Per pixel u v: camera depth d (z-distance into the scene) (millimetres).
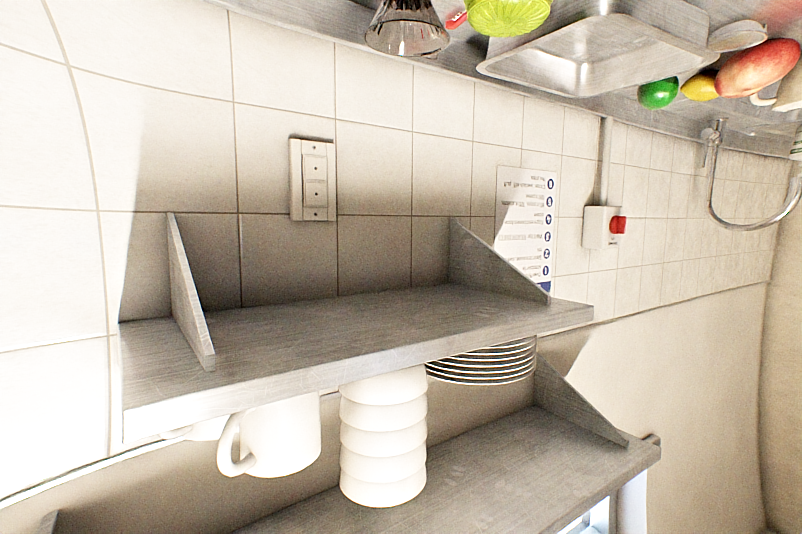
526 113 924
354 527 642
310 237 653
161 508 580
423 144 765
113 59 496
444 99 784
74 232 488
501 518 665
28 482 504
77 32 482
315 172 629
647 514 1537
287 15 573
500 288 725
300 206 624
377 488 501
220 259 579
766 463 2190
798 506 2153
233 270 591
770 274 2079
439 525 648
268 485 664
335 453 731
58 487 523
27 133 467
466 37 747
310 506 686
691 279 1564
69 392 504
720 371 1861
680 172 1414
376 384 486
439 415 872
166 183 532
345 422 507
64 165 480
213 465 611
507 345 592
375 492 500
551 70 820
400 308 607
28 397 490
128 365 377
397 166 736
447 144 799
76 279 494
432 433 865
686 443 1706
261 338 458
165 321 522
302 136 630
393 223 743
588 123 1068
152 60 514
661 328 1472
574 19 562
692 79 921
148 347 425
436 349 465
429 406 852
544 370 1029
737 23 710
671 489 1648
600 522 1614
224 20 554
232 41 561
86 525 543
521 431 930
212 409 329
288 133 617
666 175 1356
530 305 643
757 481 2191
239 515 642
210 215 566
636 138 1219
